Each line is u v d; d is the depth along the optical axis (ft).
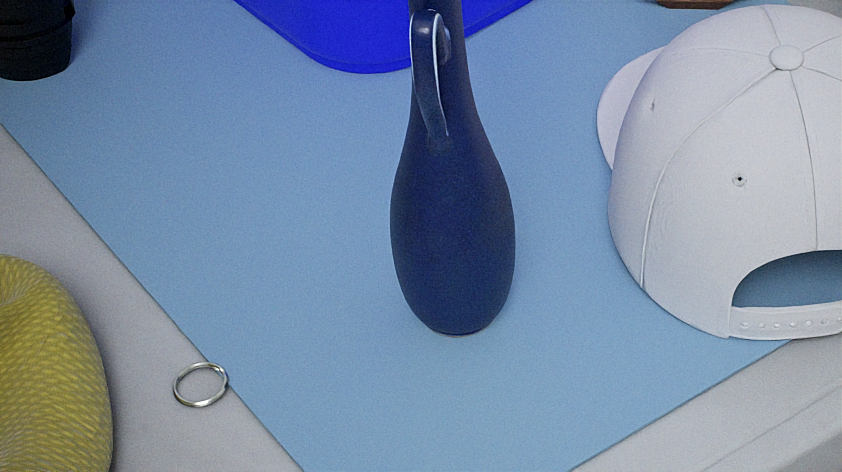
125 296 3.794
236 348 3.679
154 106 4.182
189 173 4.029
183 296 3.779
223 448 3.518
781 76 3.597
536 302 3.745
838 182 3.515
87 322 3.651
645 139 3.652
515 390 3.588
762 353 3.638
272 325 3.719
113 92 4.218
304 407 3.572
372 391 3.595
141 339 3.712
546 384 3.597
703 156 3.553
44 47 4.209
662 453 3.485
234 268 3.830
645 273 3.715
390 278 3.800
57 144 4.102
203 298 3.774
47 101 4.202
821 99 3.562
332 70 4.253
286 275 3.813
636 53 4.268
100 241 3.904
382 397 3.584
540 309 3.732
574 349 3.657
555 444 3.496
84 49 4.325
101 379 3.552
